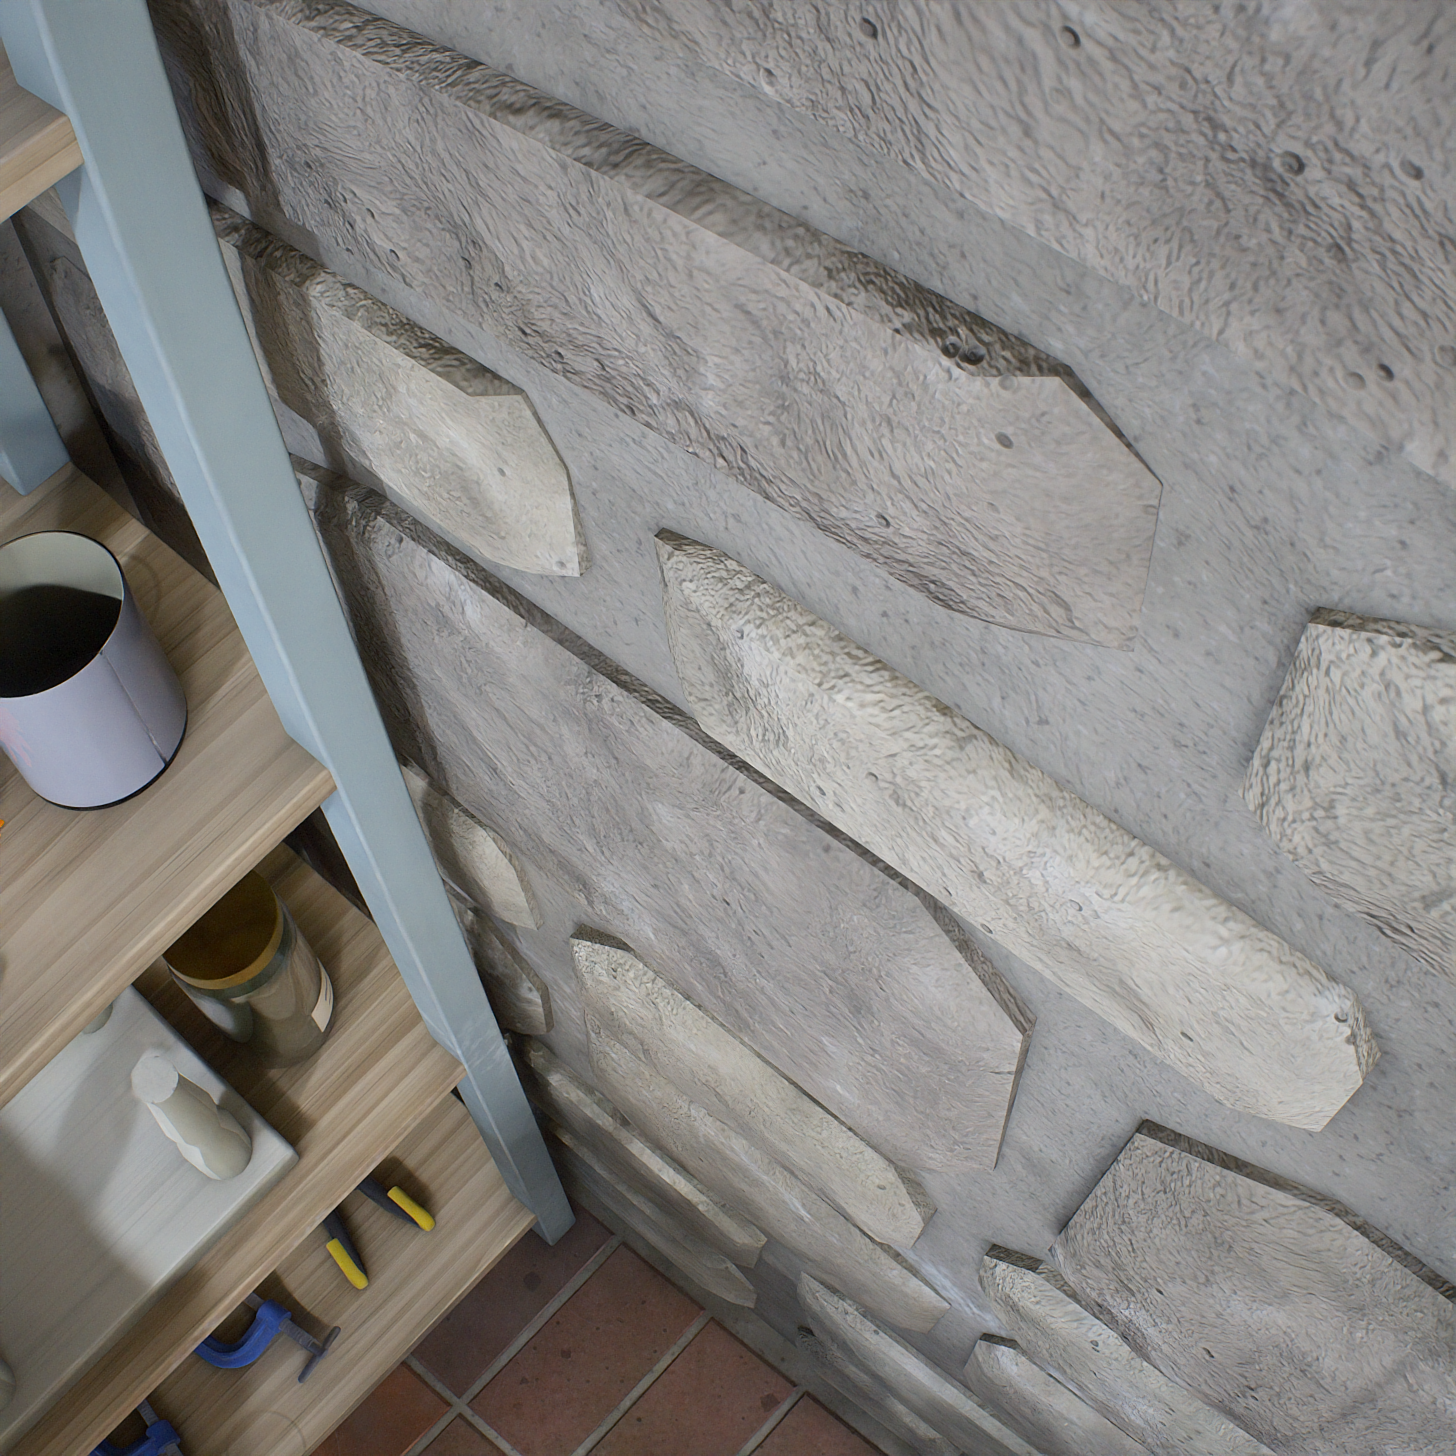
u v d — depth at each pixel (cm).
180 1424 134.4
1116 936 48.2
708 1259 140.4
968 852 50.9
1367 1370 57.5
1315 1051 45.1
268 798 75.7
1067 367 35.6
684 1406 146.8
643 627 60.9
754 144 37.6
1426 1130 46.5
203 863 74.0
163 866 73.9
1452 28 21.6
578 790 73.0
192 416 55.7
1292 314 28.2
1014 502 38.8
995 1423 112.3
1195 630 38.9
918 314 36.8
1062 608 40.6
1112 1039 57.4
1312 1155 52.8
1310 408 31.4
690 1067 93.4
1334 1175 52.6
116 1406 98.1
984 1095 66.6
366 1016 112.5
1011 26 27.9
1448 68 22.2
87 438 95.3
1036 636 43.8
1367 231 25.6
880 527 43.2
